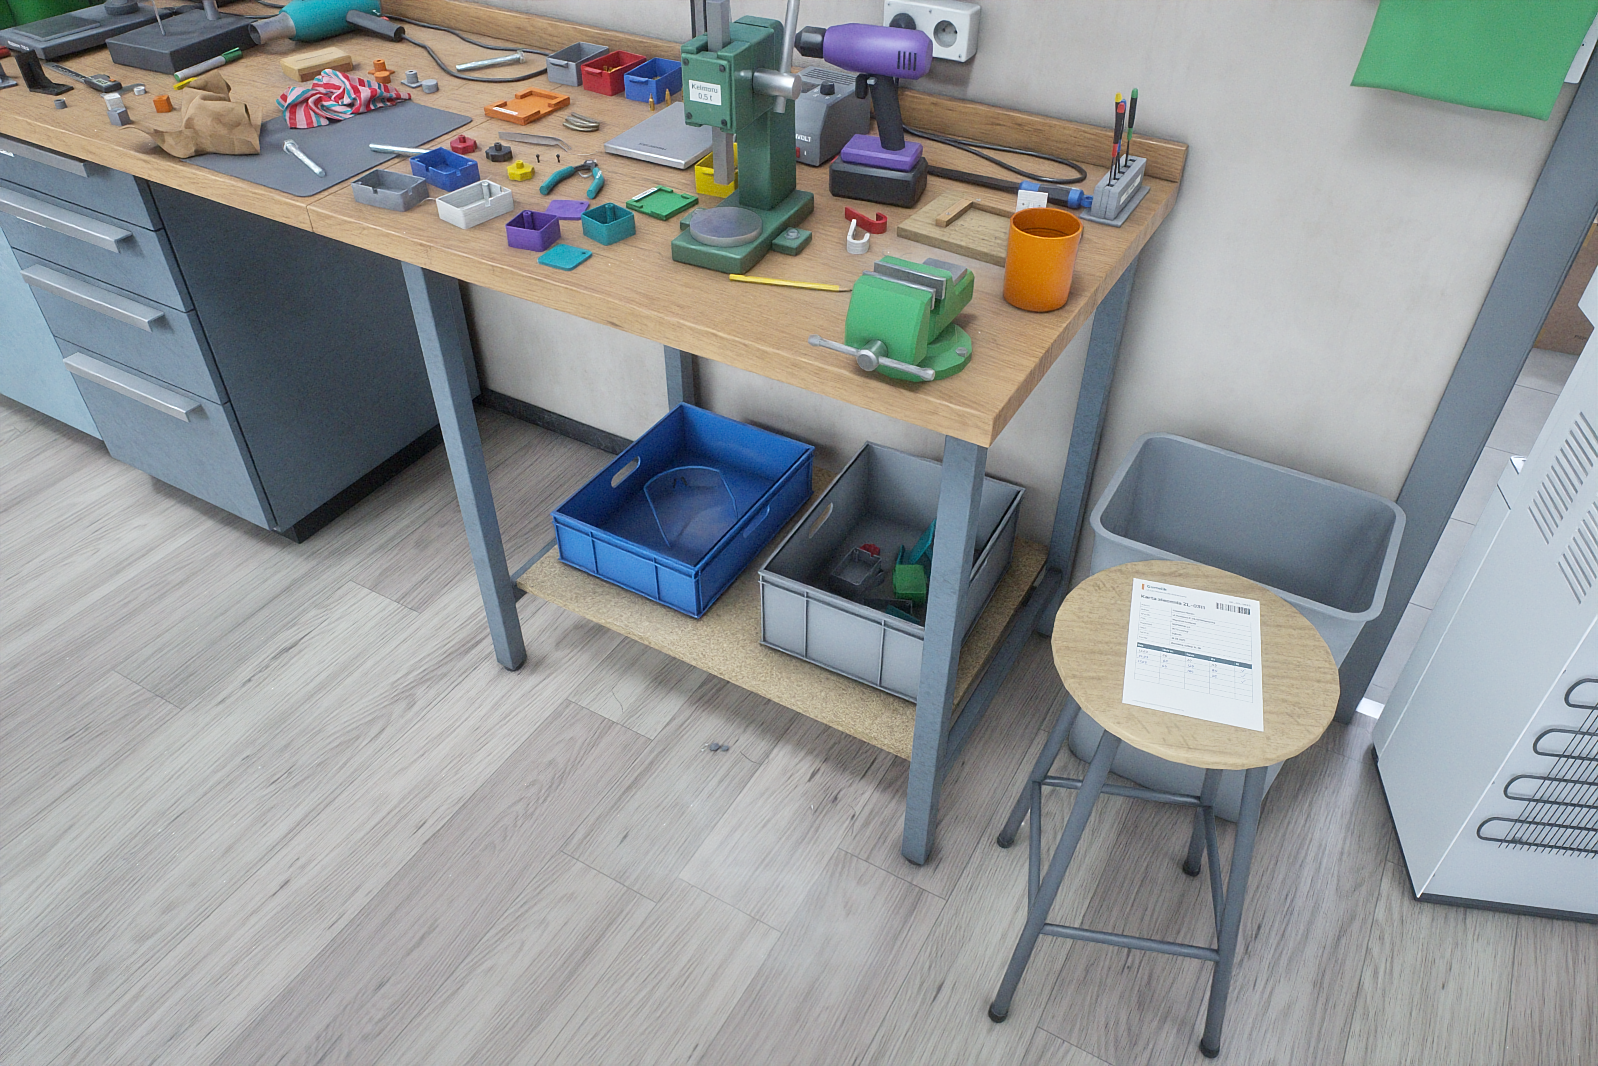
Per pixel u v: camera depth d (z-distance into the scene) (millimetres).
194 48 1941
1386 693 2092
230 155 1667
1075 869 1805
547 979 1659
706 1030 1603
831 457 2301
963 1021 1615
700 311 1335
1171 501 1861
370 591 2280
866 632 1756
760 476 2228
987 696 1842
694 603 1909
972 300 1359
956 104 1720
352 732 2006
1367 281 1591
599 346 2460
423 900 1755
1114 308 1727
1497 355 1554
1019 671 2127
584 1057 1573
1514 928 1732
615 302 1353
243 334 2076
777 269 1415
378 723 2021
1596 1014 1629
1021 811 1747
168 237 1893
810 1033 1601
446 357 1679
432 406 2567
